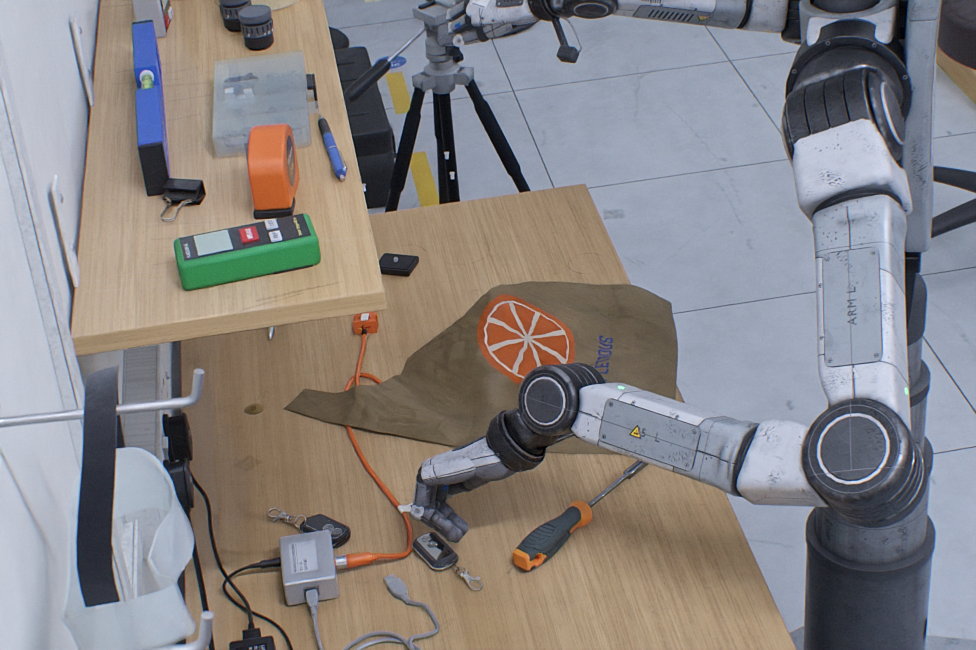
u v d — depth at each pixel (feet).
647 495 6.306
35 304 4.084
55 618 3.724
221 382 7.168
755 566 5.927
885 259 5.260
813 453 5.093
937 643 8.042
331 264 4.657
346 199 4.965
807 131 5.498
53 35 5.115
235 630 5.871
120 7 6.399
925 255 12.378
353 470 6.582
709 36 15.950
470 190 13.782
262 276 4.634
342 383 7.088
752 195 13.334
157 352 5.706
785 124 5.563
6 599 3.239
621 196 13.492
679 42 15.889
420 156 14.358
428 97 15.325
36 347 4.008
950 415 10.745
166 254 4.780
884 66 5.657
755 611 5.737
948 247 12.445
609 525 6.179
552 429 5.599
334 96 5.569
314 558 5.993
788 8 7.727
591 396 5.536
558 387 5.578
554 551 6.033
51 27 5.096
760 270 12.391
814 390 11.094
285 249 4.601
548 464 6.512
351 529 6.282
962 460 10.356
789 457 5.162
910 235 6.167
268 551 6.214
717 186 13.502
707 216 13.115
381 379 7.089
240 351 7.357
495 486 6.426
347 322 7.482
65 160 4.985
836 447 5.056
